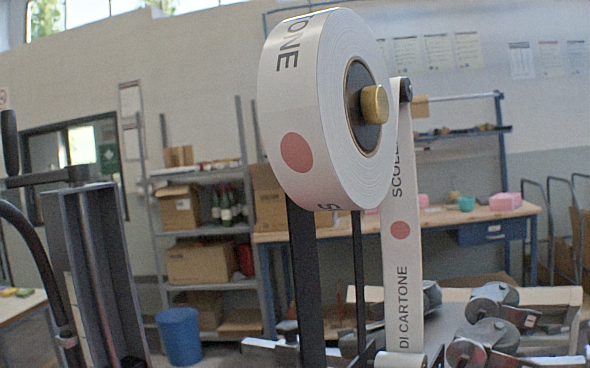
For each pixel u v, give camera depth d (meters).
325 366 0.438
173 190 3.243
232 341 3.444
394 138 0.443
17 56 3.878
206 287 3.240
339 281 3.279
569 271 2.803
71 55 3.771
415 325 0.516
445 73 3.293
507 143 3.259
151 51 3.642
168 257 3.310
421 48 3.305
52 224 0.596
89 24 3.718
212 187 3.374
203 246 3.327
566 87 3.133
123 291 0.696
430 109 3.337
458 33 3.243
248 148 3.581
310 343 0.415
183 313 3.271
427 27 3.282
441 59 3.285
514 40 3.175
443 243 3.405
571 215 3.098
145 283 3.496
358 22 0.385
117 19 3.670
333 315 3.309
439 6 3.250
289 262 3.608
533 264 2.625
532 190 3.254
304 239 0.417
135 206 3.781
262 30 3.484
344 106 0.344
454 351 0.574
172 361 3.042
